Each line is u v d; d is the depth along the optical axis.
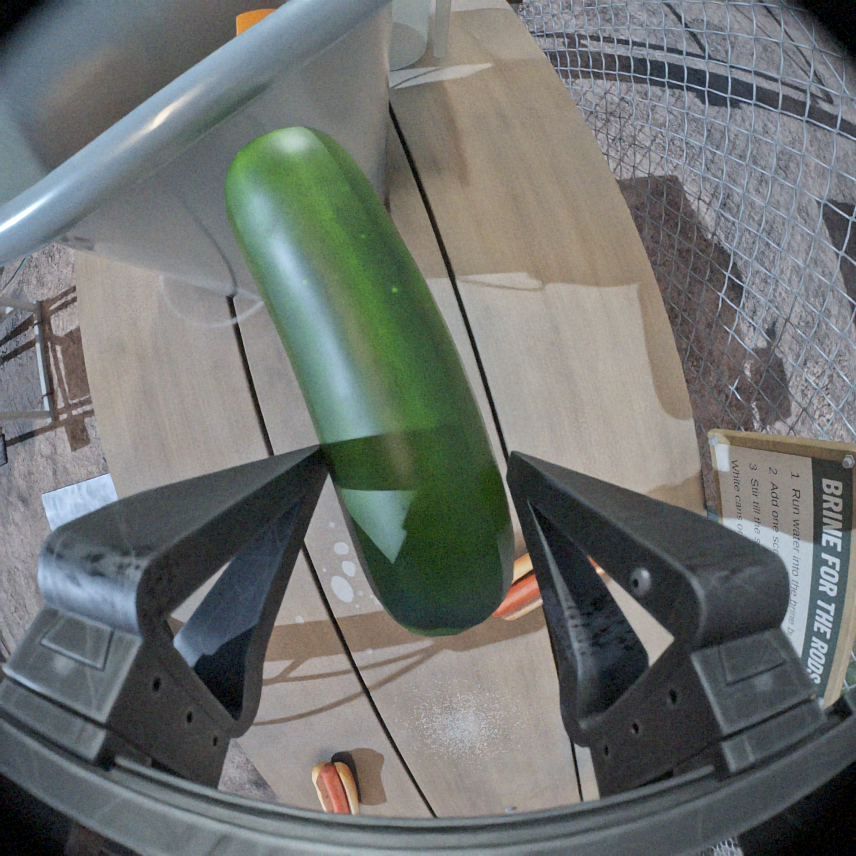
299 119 0.119
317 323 0.087
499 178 0.327
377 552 0.094
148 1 0.133
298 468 0.090
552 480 0.083
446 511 0.090
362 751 0.361
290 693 0.356
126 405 0.340
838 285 1.002
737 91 0.957
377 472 0.091
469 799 0.366
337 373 0.089
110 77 0.165
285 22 0.064
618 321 0.334
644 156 0.990
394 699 0.356
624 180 0.997
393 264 0.088
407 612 0.094
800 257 1.000
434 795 0.365
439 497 0.090
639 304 0.333
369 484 0.091
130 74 0.177
